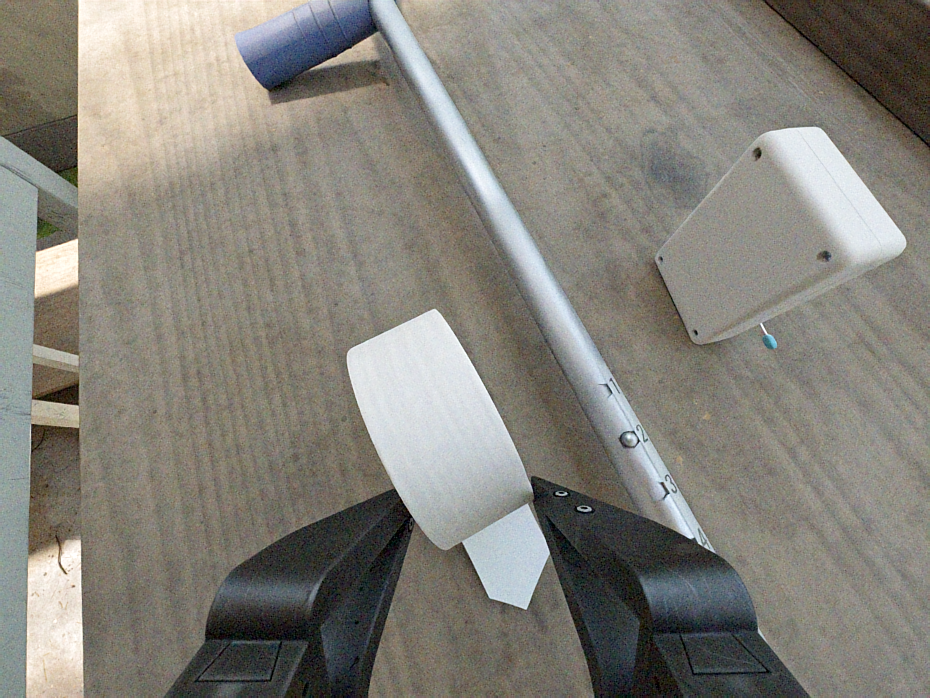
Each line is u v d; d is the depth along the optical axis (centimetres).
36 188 29.2
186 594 17.0
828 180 12.7
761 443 18.6
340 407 19.8
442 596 16.7
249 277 22.9
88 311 22.4
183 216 24.7
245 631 5.8
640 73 28.3
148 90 29.3
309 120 27.5
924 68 23.8
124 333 21.8
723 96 27.2
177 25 32.2
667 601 5.8
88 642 16.4
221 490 18.5
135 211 25.0
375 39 30.6
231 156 26.5
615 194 24.3
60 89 113.9
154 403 20.2
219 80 29.4
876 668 15.3
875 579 16.4
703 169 24.8
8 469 20.6
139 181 25.9
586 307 21.5
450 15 31.5
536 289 17.6
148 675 15.9
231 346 21.3
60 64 108.9
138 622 16.6
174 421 19.8
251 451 19.2
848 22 26.4
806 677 15.3
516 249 18.3
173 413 20.0
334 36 26.1
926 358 19.9
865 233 11.9
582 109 27.1
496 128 26.7
